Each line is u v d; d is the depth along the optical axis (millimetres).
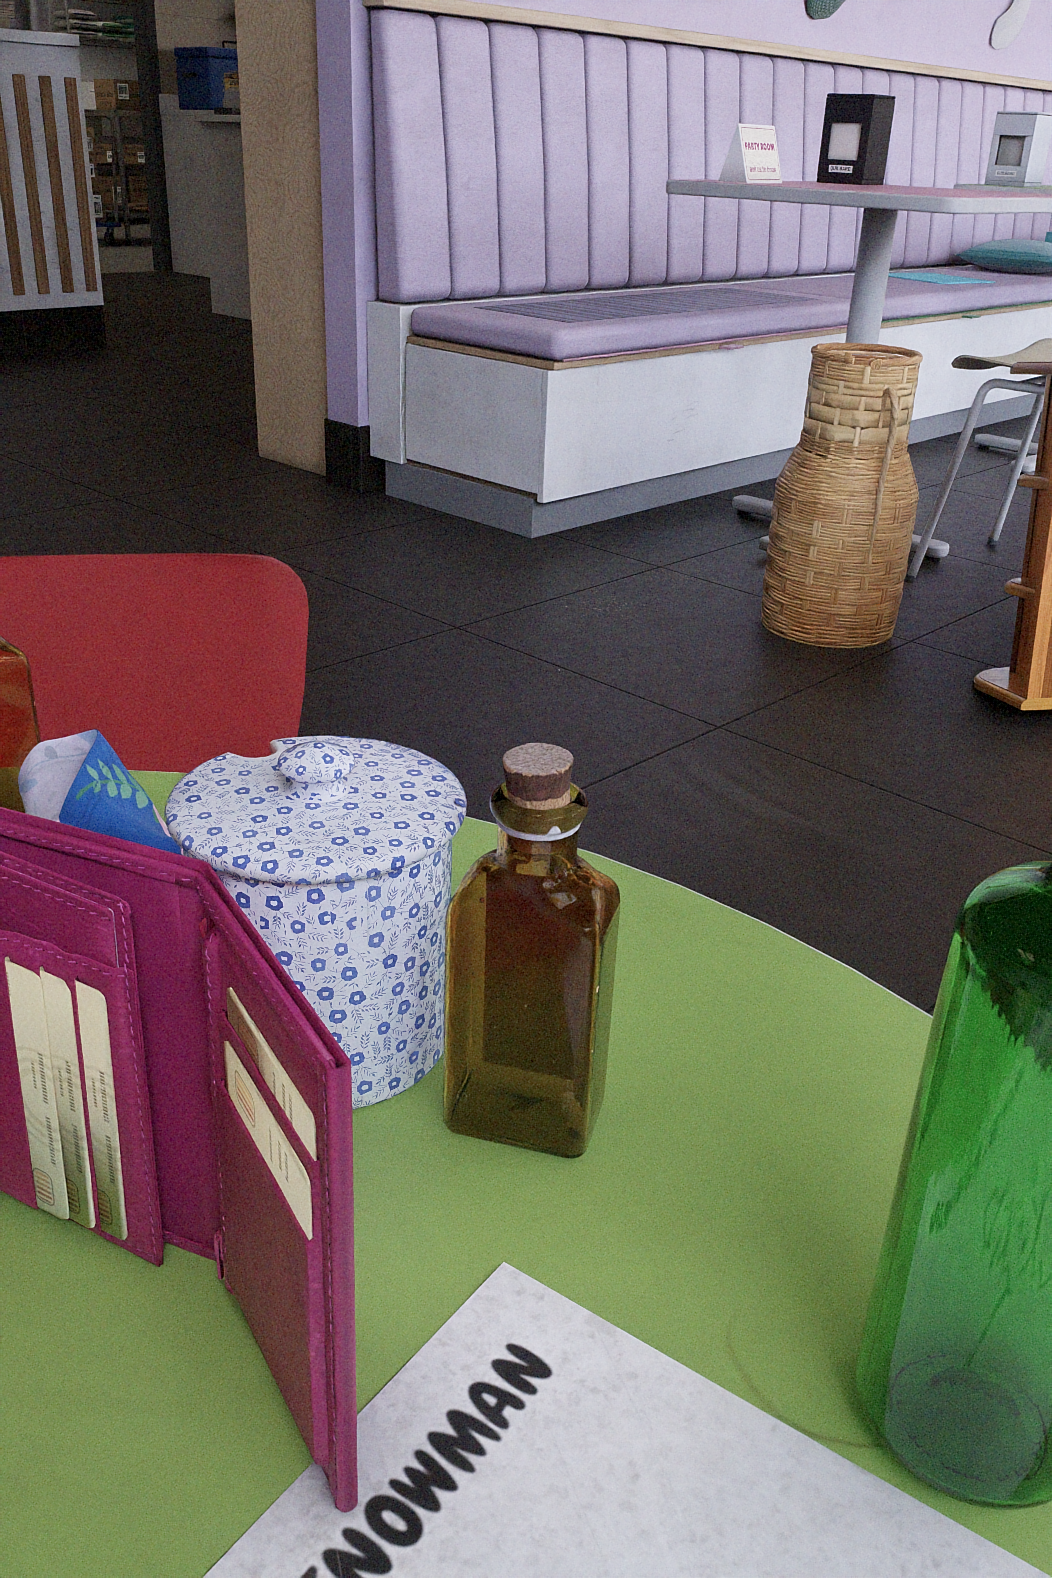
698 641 2378
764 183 2689
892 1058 469
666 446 3125
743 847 1684
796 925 1520
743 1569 297
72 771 559
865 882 1615
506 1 3079
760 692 2166
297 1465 317
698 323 3031
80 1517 303
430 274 3027
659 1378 343
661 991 501
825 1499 313
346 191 2971
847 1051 472
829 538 2288
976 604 2636
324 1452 302
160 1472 314
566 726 2011
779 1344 355
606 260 3433
